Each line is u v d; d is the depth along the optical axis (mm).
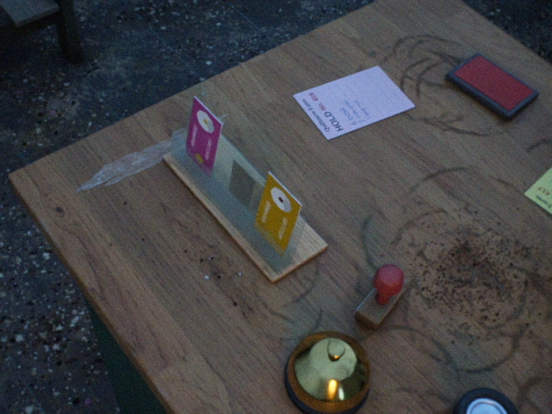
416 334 742
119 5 2472
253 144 893
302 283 772
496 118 949
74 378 1623
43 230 805
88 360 1653
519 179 884
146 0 2498
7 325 1694
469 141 919
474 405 654
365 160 888
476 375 717
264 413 679
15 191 844
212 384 694
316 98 948
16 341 1670
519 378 717
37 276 1783
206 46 2364
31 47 2311
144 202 826
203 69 2293
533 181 884
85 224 802
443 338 741
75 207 816
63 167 851
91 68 2265
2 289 1754
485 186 874
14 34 2074
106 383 1621
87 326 1707
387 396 697
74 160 859
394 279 699
